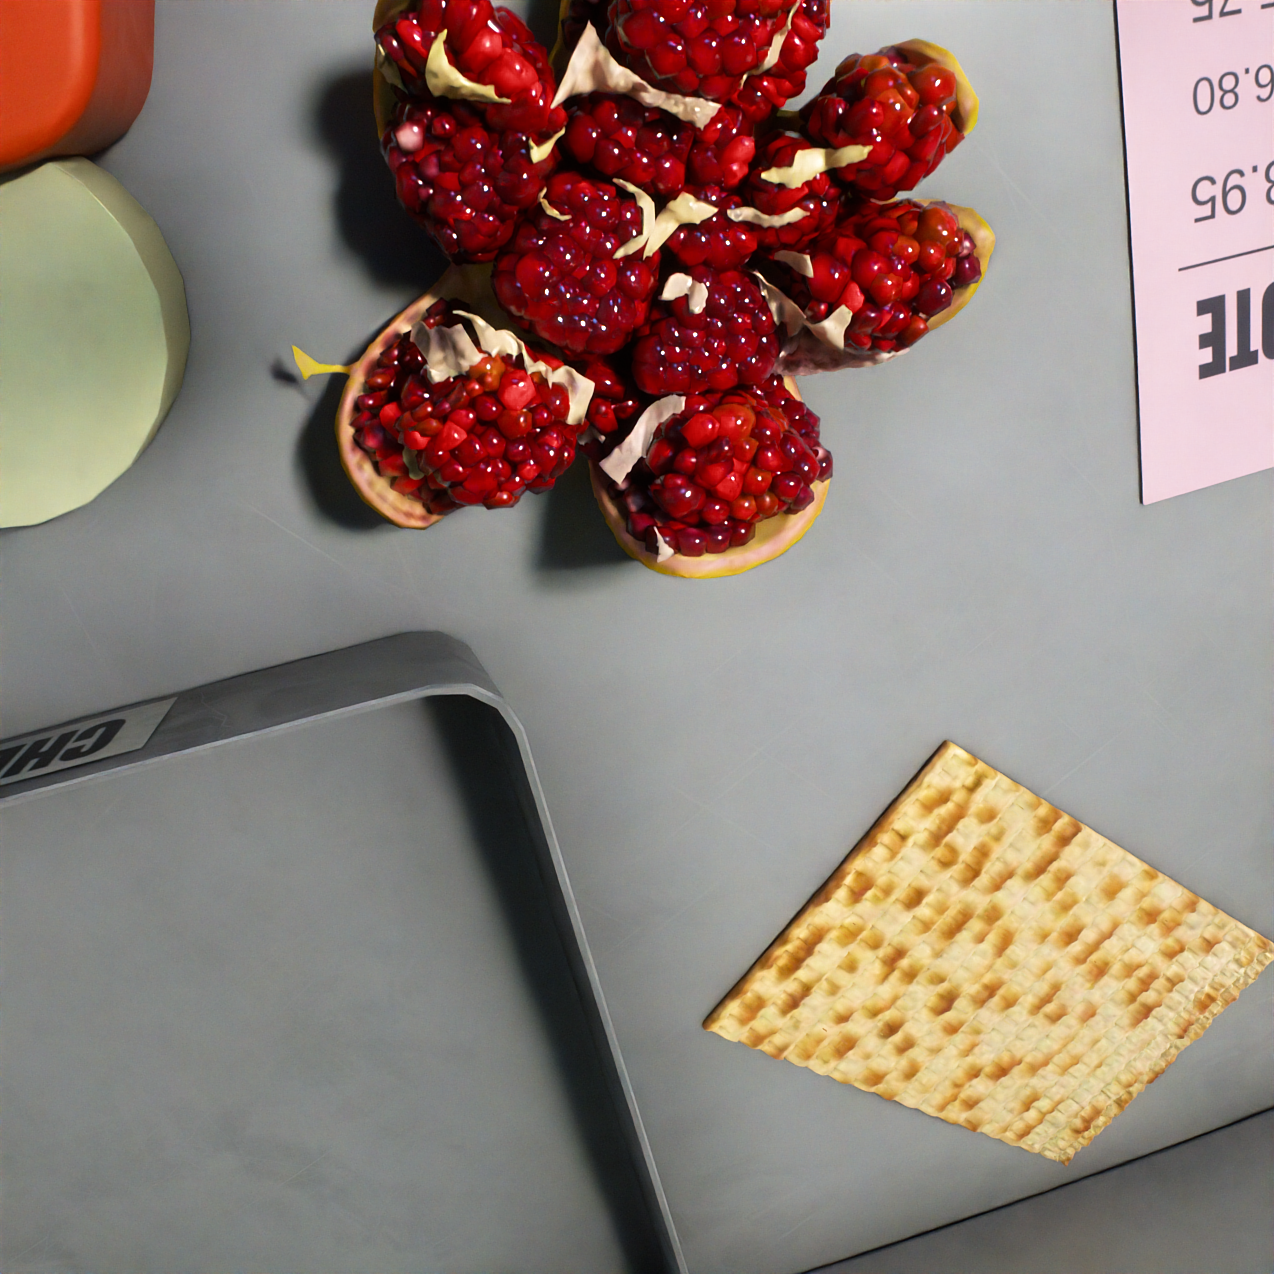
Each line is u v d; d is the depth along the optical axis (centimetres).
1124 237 24.1
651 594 25.7
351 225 21.0
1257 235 24.5
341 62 19.7
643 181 18.5
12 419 18.2
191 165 19.9
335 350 21.9
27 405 18.1
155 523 22.7
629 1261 35.8
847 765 28.9
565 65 19.7
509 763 25.0
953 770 29.3
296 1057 29.2
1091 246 24.0
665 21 16.1
